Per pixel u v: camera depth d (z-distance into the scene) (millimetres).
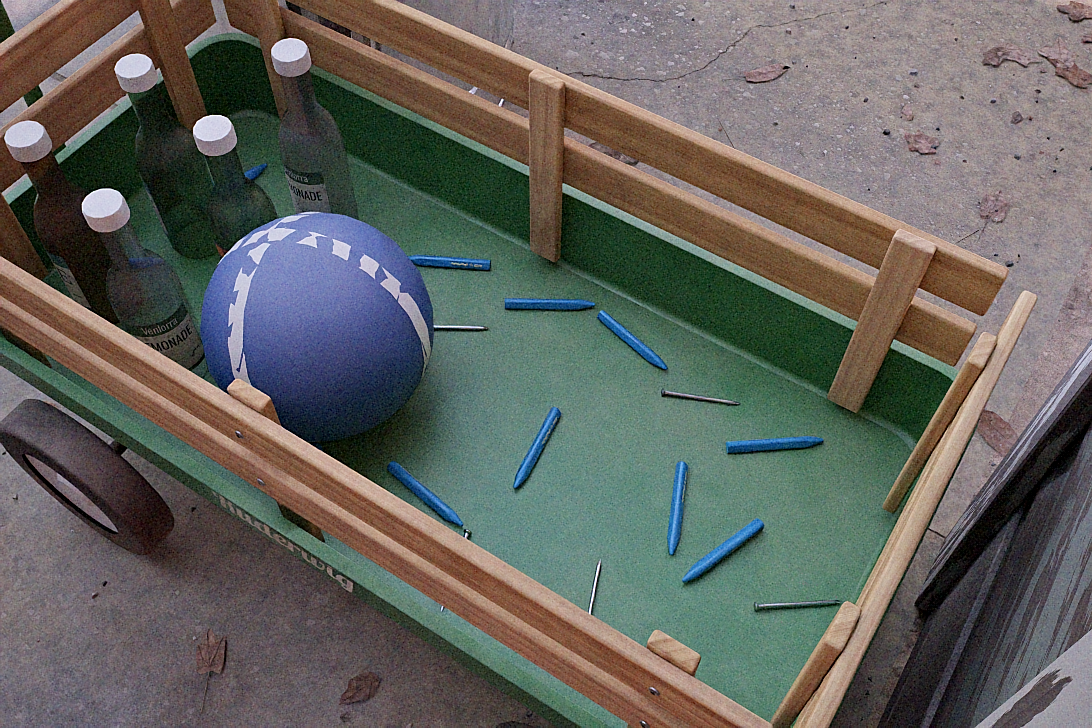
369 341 862
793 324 988
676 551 934
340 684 1100
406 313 888
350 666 1111
